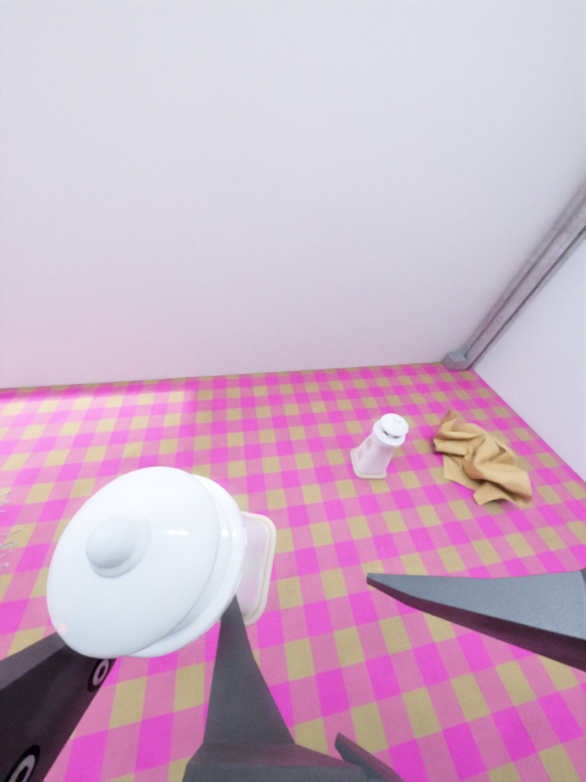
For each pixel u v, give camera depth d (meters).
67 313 0.438
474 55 0.296
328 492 0.429
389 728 0.263
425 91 0.312
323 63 0.283
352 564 0.360
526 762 0.255
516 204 0.427
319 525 0.392
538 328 0.532
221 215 0.371
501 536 0.400
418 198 0.396
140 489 0.064
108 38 0.249
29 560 0.337
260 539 0.138
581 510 0.439
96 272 0.399
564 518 0.427
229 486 0.424
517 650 0.311
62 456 0.439
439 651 0.306
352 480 0.446
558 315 0.497
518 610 0.071
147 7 0.241
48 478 0.412
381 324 0.568
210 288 0.446
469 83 0.313
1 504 0.379
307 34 0.267
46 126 0.283
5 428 0.468
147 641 0.051
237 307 0.481
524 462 0.497
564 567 0.377
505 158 0.376
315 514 0.403
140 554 0.054
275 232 0.398
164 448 0.463
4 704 0.054
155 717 0.258
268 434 0.499
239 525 0.082
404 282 0.500
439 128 0.339
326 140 0.330
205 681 0.276
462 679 0.291
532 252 0.498
